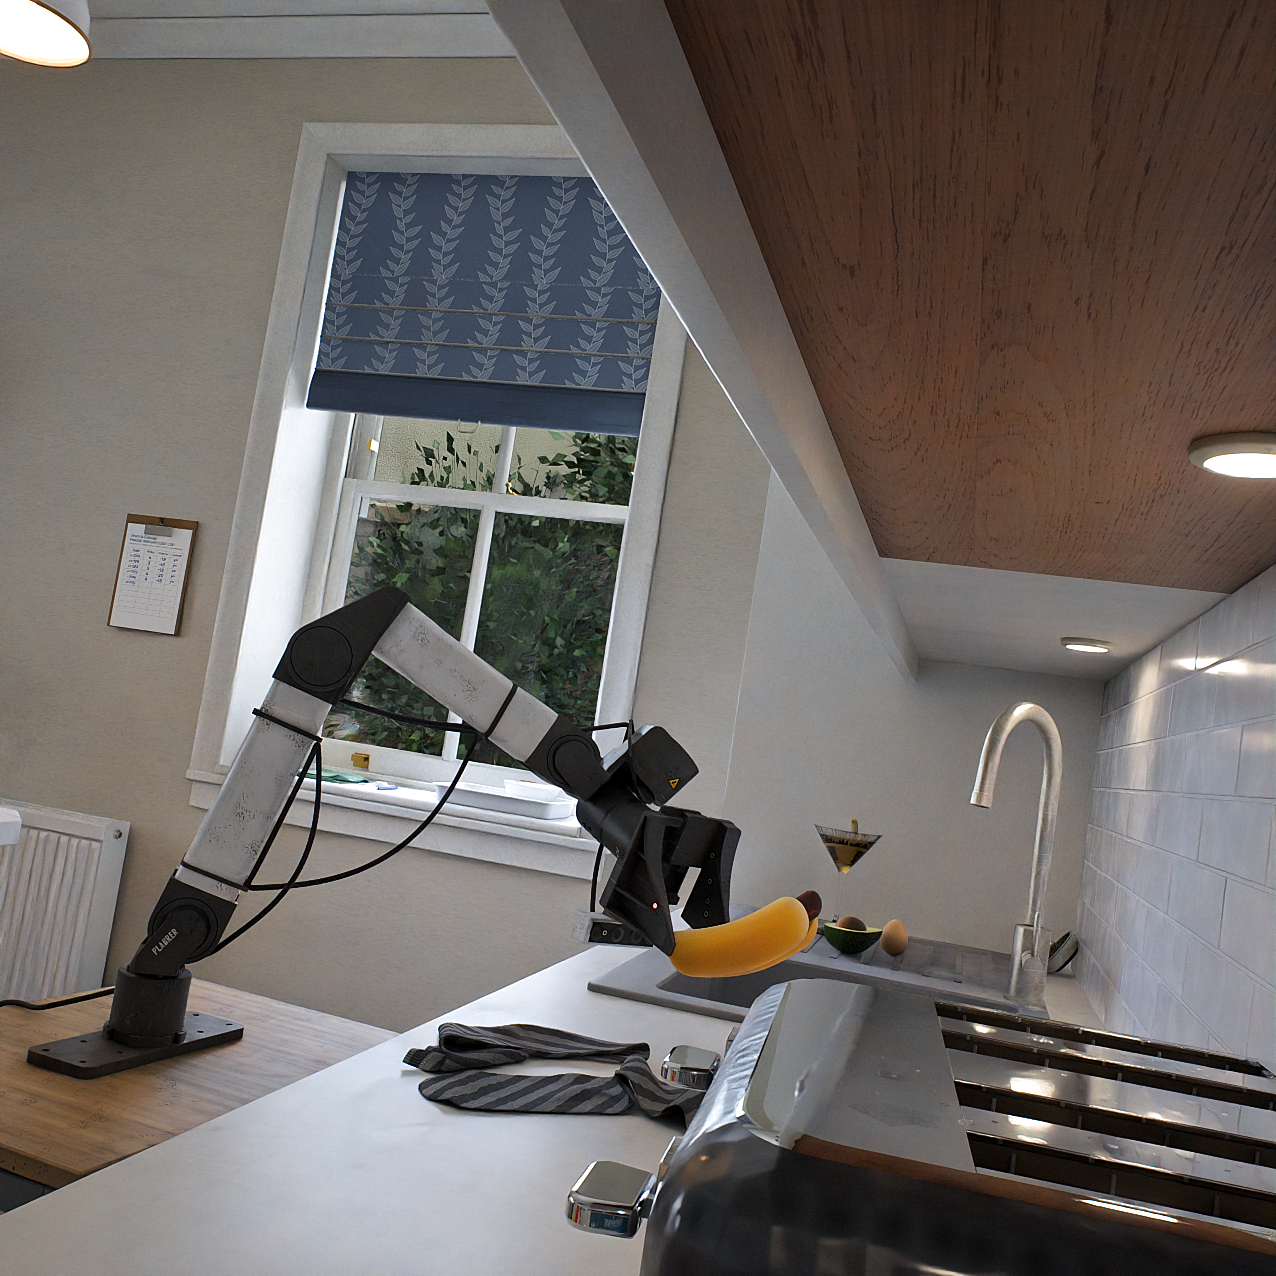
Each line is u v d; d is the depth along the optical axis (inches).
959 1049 19.39
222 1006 49.71
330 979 124.26
